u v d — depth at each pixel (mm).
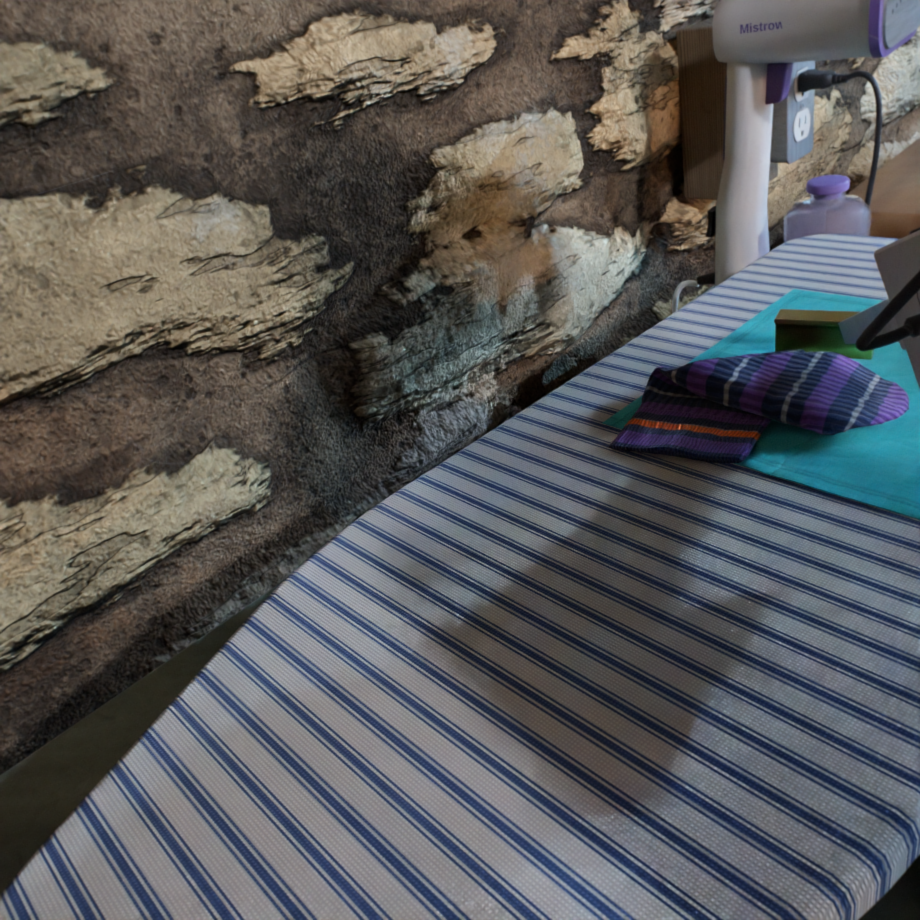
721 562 374
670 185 943
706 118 874
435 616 378
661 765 291
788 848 258
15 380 487
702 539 390
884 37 614
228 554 644
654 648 338
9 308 475
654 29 845
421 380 717
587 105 798
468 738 316
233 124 562
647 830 271
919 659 309
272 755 326
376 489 730
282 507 666
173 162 539
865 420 432
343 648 371
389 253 684
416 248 705
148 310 531
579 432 494
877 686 303
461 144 702
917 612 329
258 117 578
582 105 797
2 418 496
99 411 538
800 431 450
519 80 740
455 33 670
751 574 364
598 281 855
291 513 673
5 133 462
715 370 476
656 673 326
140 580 594
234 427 625
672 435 460
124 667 607
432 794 298
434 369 723
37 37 469
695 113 880
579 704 320
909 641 317
